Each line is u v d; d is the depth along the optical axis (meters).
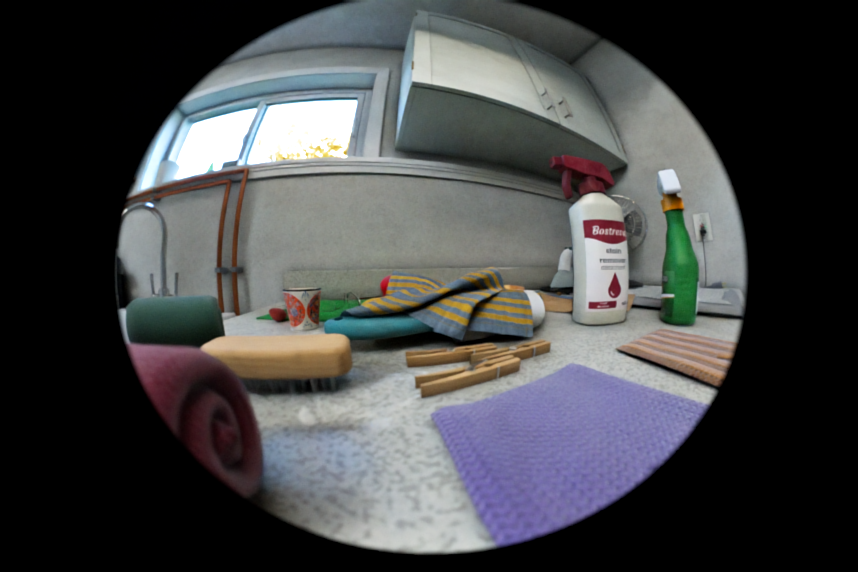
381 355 0.165
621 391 0.068
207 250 0.436
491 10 0.378
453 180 0.645
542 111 0.457
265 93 0.592
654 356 0.093
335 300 0.506
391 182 0.593
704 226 0.349
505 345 0.181
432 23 0.372
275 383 0.091
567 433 0.054
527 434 0.060
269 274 0.500
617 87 0.482
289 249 0.517
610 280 0.199
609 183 0.212
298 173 0.508
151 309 0.074
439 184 0.632
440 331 0.169
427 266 0.622
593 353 0.134
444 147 0.682
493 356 0.137
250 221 0.480
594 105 0.577
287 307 0.223
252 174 0.464
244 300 0.476
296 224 0.521
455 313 0.171
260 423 0.060
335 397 0.096
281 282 0.510
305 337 0.113
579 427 0.056
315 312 0.239
